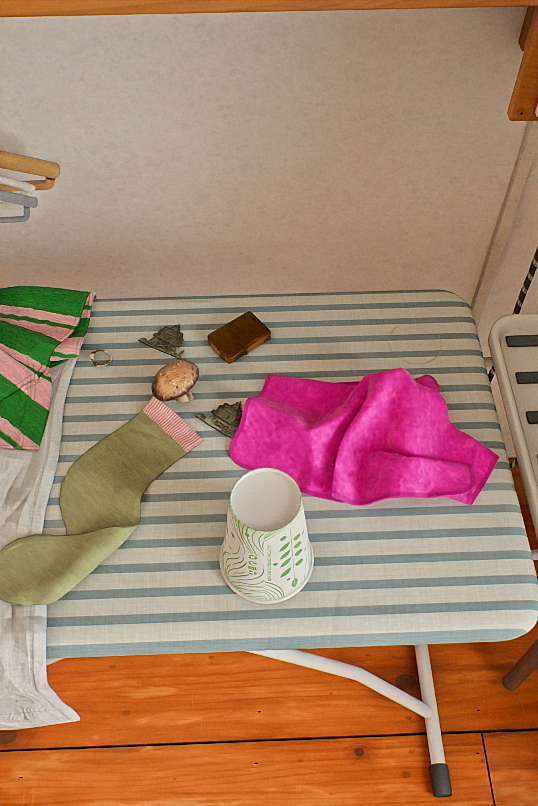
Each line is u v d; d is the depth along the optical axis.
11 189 0.862
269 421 0.721
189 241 1.020
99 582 0.650
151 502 0.693
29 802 1.326
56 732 1.389
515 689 1.431
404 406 0.707
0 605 0.631
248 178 0.939
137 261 1.046
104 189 0.944
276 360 0.784
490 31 0.797
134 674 1.447
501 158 0.929
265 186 0.950
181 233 1.008
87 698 1.423
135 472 0.706
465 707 1.413
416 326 0.809
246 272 1.071
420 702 1.367
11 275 1.059
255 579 0.613
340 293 0.837
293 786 1.340
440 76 0.836
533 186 0.966
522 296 0.845
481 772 1.352
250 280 1.085
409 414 0.703
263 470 0.589
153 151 0.902
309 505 0.691
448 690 1.430
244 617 0.633
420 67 0.827
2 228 0.989
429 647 1.475
